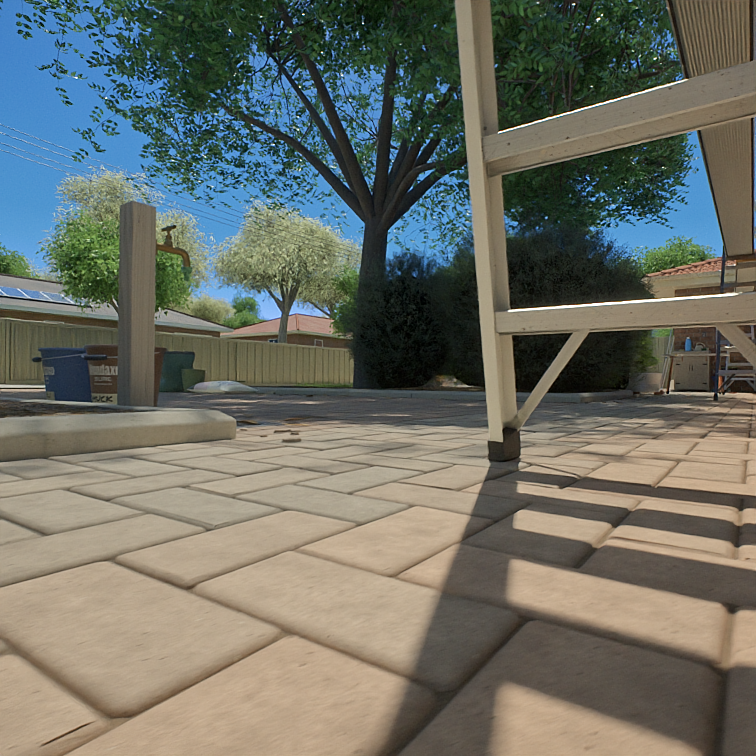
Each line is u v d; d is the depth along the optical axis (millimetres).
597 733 210
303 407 2777
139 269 1439
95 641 280
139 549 440
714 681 252
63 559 405
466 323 5140
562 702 230
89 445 992
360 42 8906
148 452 1003
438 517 545
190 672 252
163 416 1140
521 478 774
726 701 239
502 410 975
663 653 280
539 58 3245
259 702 228
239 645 278
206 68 6276
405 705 228
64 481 714
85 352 2038
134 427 1064
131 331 1422
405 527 506
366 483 724
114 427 1032
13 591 346
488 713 222
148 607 323
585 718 219
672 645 283
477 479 759
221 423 1237
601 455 1037
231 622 303
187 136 7941
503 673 253
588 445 1205
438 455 1003
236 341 9781
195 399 3779
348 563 407
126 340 1434
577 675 252
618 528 511
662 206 7061
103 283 18099
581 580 372
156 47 5090
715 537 482
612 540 470
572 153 799
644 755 198
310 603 329
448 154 5283
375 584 361
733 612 333
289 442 1192
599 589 357
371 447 1118
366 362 6138
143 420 1094
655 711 224
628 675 252
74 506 575
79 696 239
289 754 197
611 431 1549
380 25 8838
